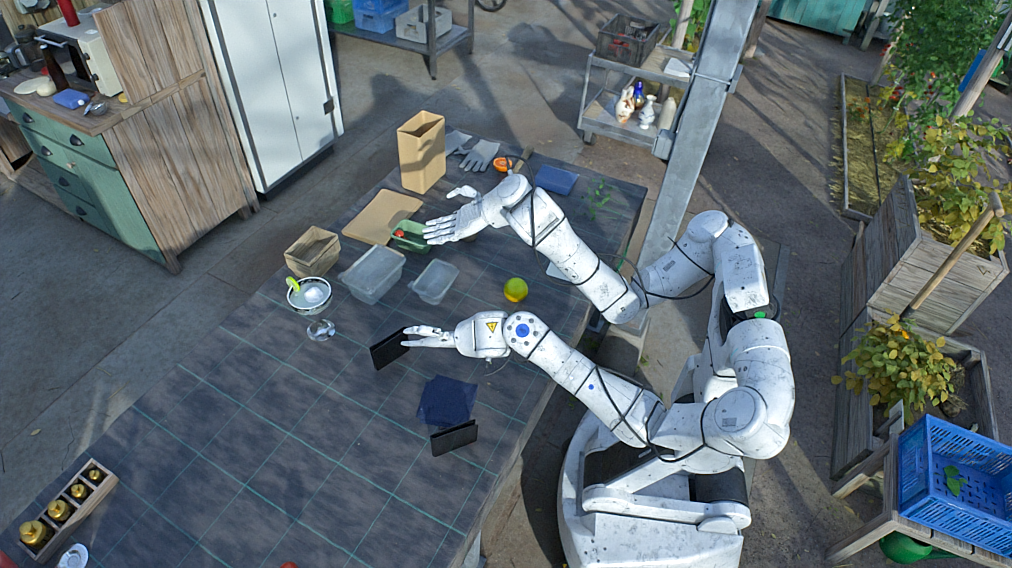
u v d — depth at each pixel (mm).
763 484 1994
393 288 1595
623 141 3483
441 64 4484
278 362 1387
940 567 1747
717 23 1310
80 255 2693
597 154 3588
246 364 1376
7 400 2053
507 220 1080
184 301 2510
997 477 1538
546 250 1100
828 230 3144
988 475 1549
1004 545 1343
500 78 4340
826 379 2358
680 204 1707
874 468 1753
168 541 1045
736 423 829
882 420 2000
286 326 1472
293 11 2673
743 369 885
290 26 2695
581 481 1683
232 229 2894
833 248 3025
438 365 1409
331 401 1314
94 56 1980
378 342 1340
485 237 1776
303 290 1387
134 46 2000
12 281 2532
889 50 4021
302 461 1198
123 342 2320
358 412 1298
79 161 2259
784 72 4824
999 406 2263
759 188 3416
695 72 1412
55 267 2621
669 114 3378
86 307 2445
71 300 2470
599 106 3668
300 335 1453
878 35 5341
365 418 1287
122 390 2141
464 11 5441
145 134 2195
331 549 1065
